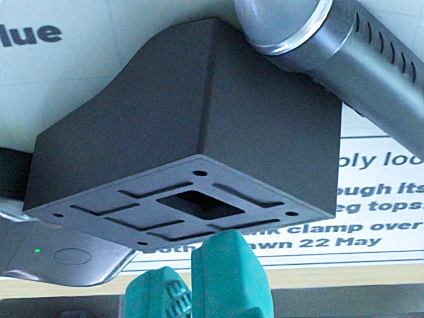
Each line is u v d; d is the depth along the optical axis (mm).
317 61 196
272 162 210
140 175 216
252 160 205
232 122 202
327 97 230
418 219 343
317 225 351
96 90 261
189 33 211
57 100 266
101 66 248
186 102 204
